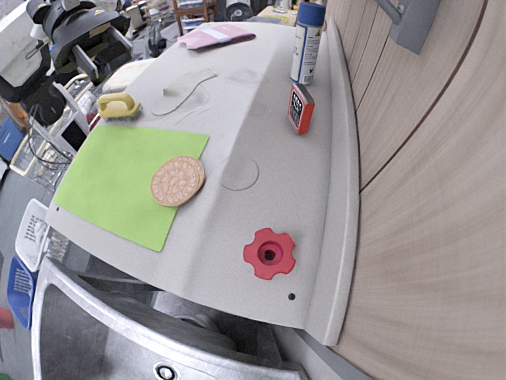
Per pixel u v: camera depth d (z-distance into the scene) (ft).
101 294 0.987
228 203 1.178
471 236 0.211
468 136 0.234
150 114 1.542
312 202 1.169
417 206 0.419
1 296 2.799
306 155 1.309
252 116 1.470
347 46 1.359
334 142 1.252
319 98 1.569
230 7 5.075
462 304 0.180
